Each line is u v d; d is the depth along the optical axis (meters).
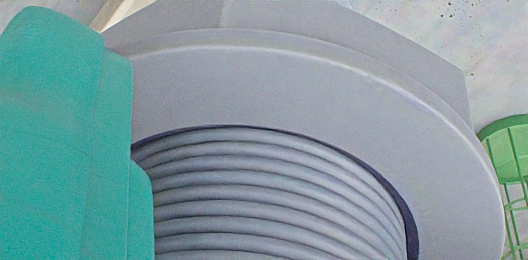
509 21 0.586
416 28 0.592
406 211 0.100
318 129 0.091
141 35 0.098
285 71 0.085
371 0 0.572
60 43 0.063
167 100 0.089
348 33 0.098
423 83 0.098
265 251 0.082
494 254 0.103
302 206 0.087
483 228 0.100
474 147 0.091
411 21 0.587
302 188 0.088
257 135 0.092
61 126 0.051
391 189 0.097
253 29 0.086
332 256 0.083
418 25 0.589
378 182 0.097
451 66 0.104
